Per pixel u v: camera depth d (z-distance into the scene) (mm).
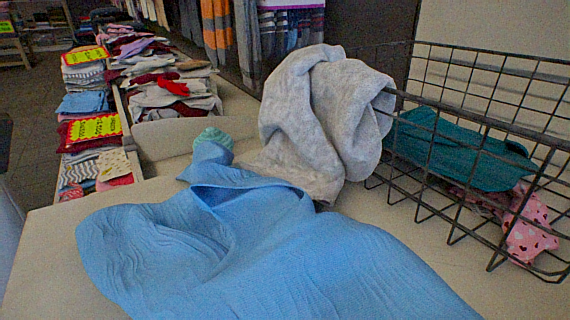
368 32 617
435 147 350
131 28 2517
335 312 169
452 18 447
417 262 184
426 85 513
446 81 480
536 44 368
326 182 332
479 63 430
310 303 170
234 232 230
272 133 378
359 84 263
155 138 764
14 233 1025
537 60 352
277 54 679
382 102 276
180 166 765
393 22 558
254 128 967
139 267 206
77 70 1541
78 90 1541
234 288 166
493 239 276
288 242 179
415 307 166
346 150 279
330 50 407
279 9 623
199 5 1554
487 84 428
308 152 318
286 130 318
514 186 281
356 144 288
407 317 164
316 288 176
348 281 184
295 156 343
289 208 217
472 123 461
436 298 165
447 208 310
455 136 360
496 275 242
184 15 1325
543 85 372
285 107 320
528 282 235
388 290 177
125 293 183
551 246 250
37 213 323
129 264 210
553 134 376
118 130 1232
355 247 191
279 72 365
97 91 1515
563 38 345
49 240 287
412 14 521
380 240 195
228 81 1475
